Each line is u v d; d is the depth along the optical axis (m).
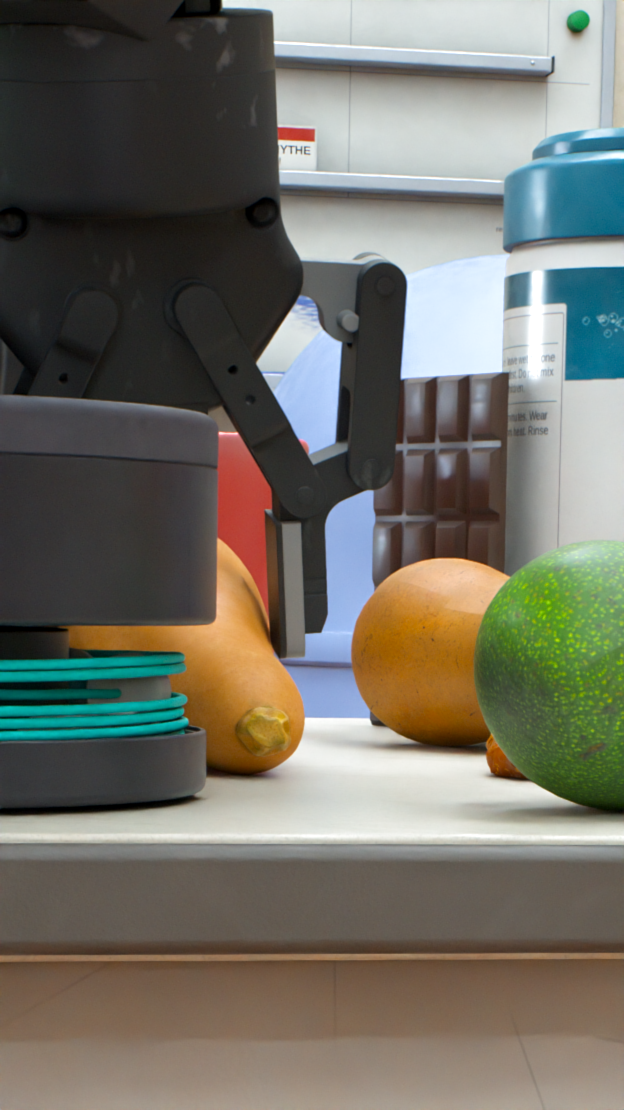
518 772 0.826
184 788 0.707
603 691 0.677
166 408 0.685
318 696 2.549
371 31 3.230
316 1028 0.679
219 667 0.814
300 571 0.851
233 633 0.829
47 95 0.780
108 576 0.671
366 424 0.840
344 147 3.240
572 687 0.677
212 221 0.816
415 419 1.090
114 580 0.673
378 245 3.261
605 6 3.273
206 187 0.791
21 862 0.622
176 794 0.704
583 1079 0.693
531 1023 0.689
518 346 1.071
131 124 0.779
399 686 0.968
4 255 0.810
